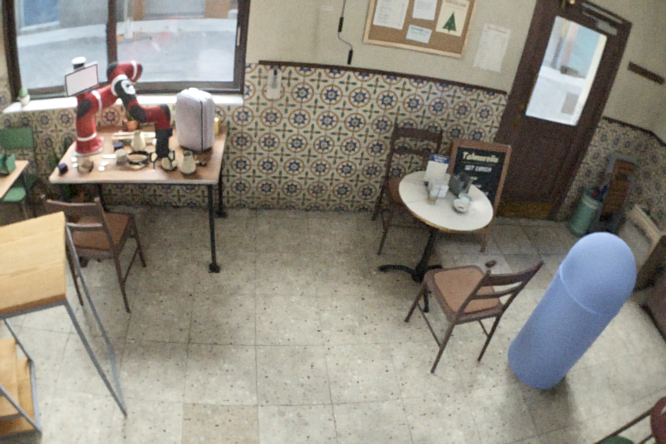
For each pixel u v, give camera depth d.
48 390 1.820
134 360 2.134
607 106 3.126
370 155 3.206
